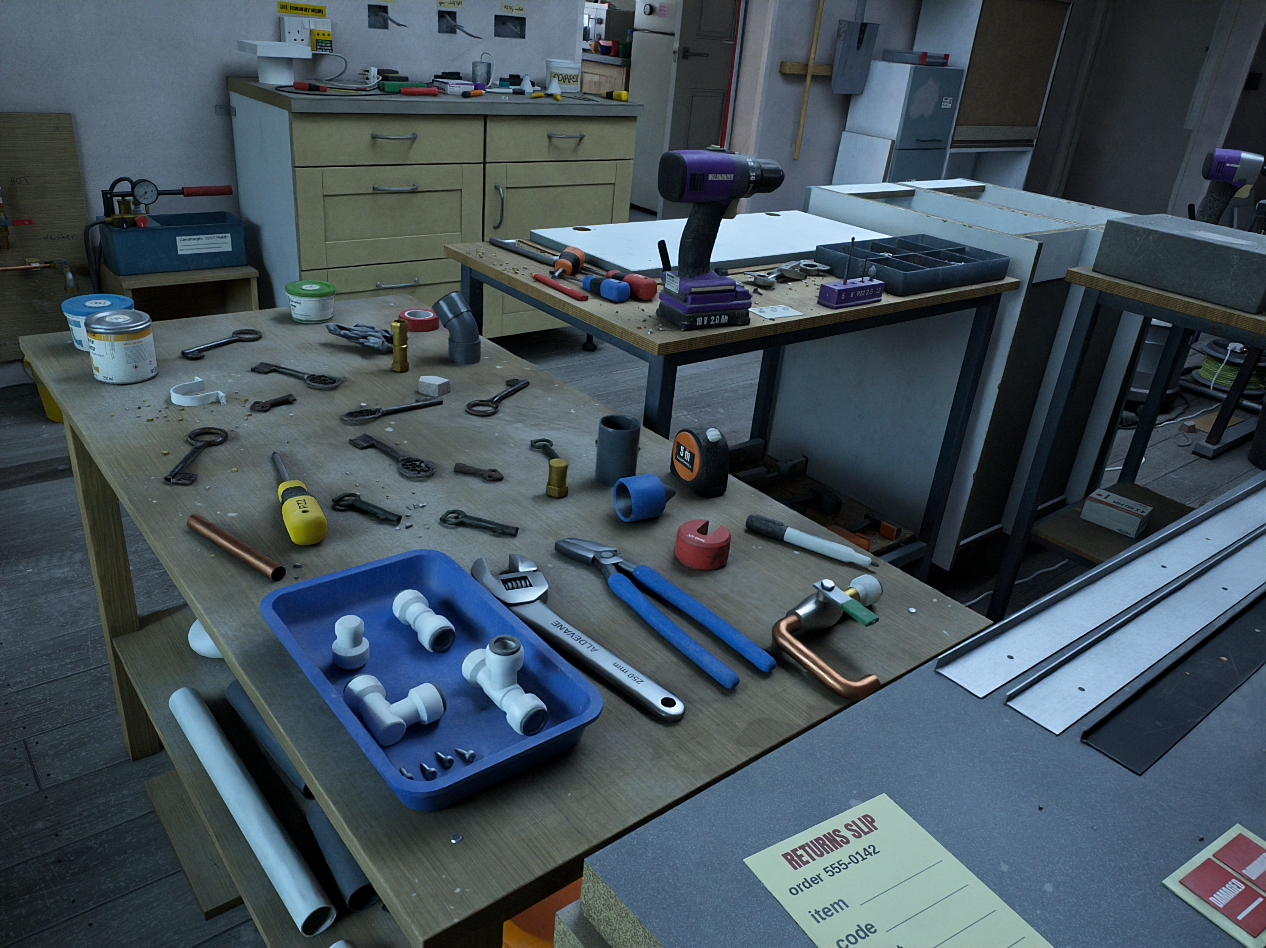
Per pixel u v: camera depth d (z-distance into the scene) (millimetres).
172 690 1386
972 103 4664
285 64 2766
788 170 4535
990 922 481
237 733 1319
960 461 2011
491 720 690
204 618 780
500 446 1121
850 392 2198
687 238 1297
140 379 1195
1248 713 657
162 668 1427
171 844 1435
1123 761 598
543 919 1090
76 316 1250
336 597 785
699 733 703
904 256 1730
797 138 4368
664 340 1278
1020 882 506
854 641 826
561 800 632
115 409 1119
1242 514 946
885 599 892
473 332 1345
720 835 517
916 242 1905
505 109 2923
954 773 577
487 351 1416
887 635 839
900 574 936
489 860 583
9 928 1300
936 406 2028
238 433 1090
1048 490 2394
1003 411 2068
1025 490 2037
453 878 569
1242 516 942
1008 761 591
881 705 630
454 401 1232
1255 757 615
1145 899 504
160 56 2733
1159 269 1734
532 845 596
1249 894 509
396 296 1627
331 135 2642
